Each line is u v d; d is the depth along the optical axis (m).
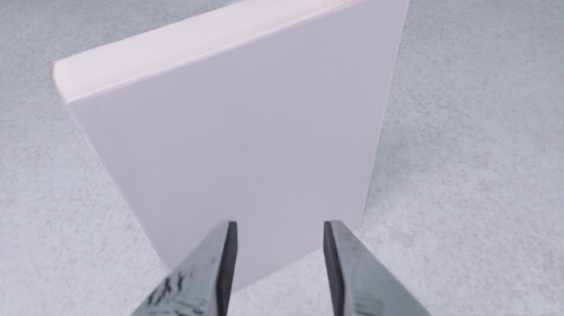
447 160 0.339
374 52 0.175
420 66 0.412
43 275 0.293
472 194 0.318
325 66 0.167
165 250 0.204
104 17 0.492
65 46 0.459
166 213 0.184
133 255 0.299
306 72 0.164
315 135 0.196
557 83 0.389
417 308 0.087
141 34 0.145
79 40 0.465
